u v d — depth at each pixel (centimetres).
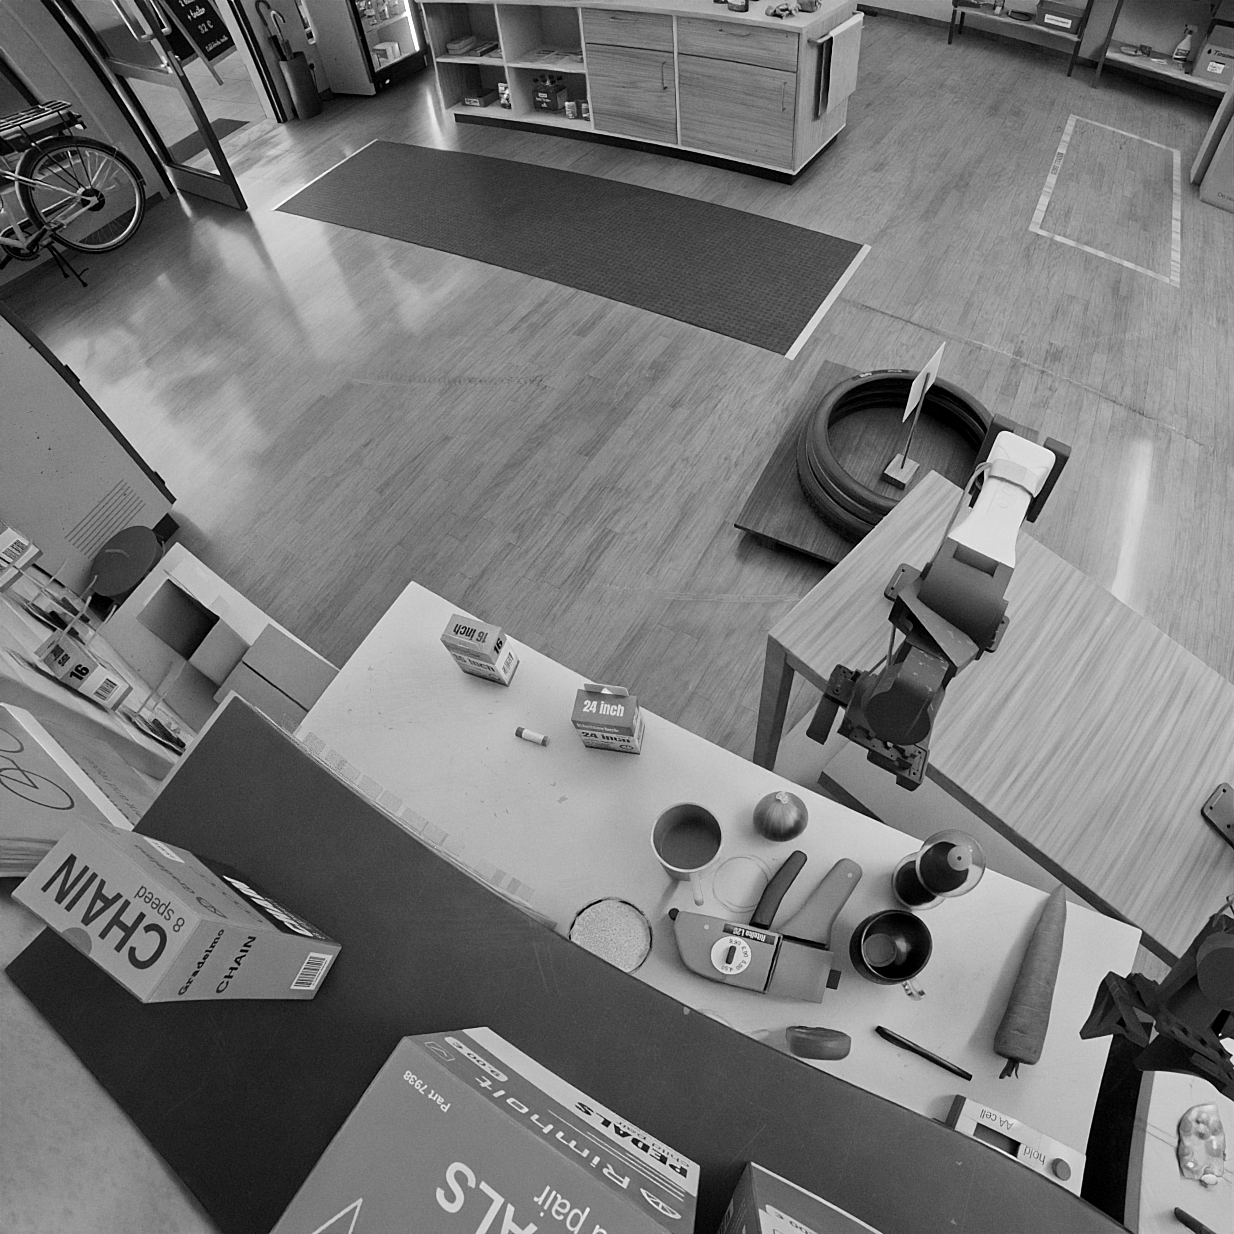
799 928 82.0
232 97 503.7
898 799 156.8
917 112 414.4
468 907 34.3
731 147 347.3
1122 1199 67.5
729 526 231.4
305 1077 28.6
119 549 190.0
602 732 93.2
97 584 188.2
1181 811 92.5
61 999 30.3
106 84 340.1
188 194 396.9
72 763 48.1
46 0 309.3
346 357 284.5
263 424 263.8
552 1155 19.9
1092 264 318.1
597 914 77.2
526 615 214.0
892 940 83.5
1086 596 114.6
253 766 38.3
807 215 336.2
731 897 87.8
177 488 245.9
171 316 313.8
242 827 36.0
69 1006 30.1
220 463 252.5
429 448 253.0
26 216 331.9
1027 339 283.6
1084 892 89.4
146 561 193.3
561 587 219.4
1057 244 327.0
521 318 293.7
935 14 523.5
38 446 174.0
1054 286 306.0
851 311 292.5
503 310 297.3
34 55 312.0
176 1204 25.7
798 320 288.6
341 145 414.7
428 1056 21.7
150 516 219.7
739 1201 24.1
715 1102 28.7
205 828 35.8
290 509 238.5
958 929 84.0
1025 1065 73.0
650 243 322.6
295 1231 18.6
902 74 455.3
